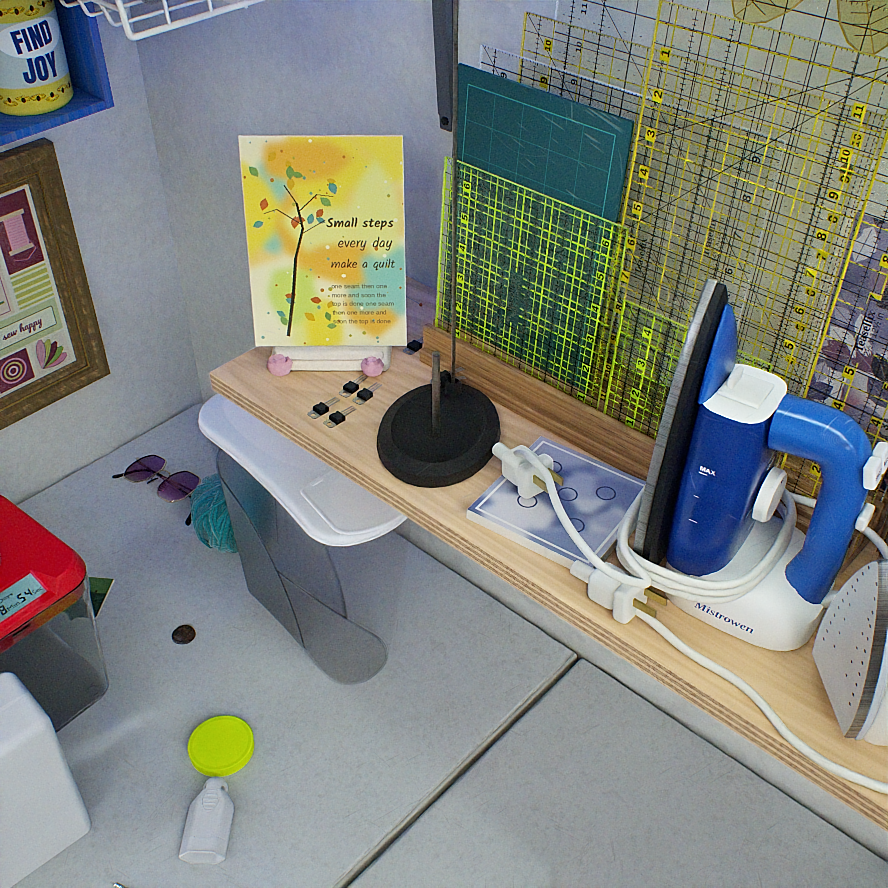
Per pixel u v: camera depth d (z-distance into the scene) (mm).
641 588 666
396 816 960
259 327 882
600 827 951
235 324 1277
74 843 940
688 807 966
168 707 1050
